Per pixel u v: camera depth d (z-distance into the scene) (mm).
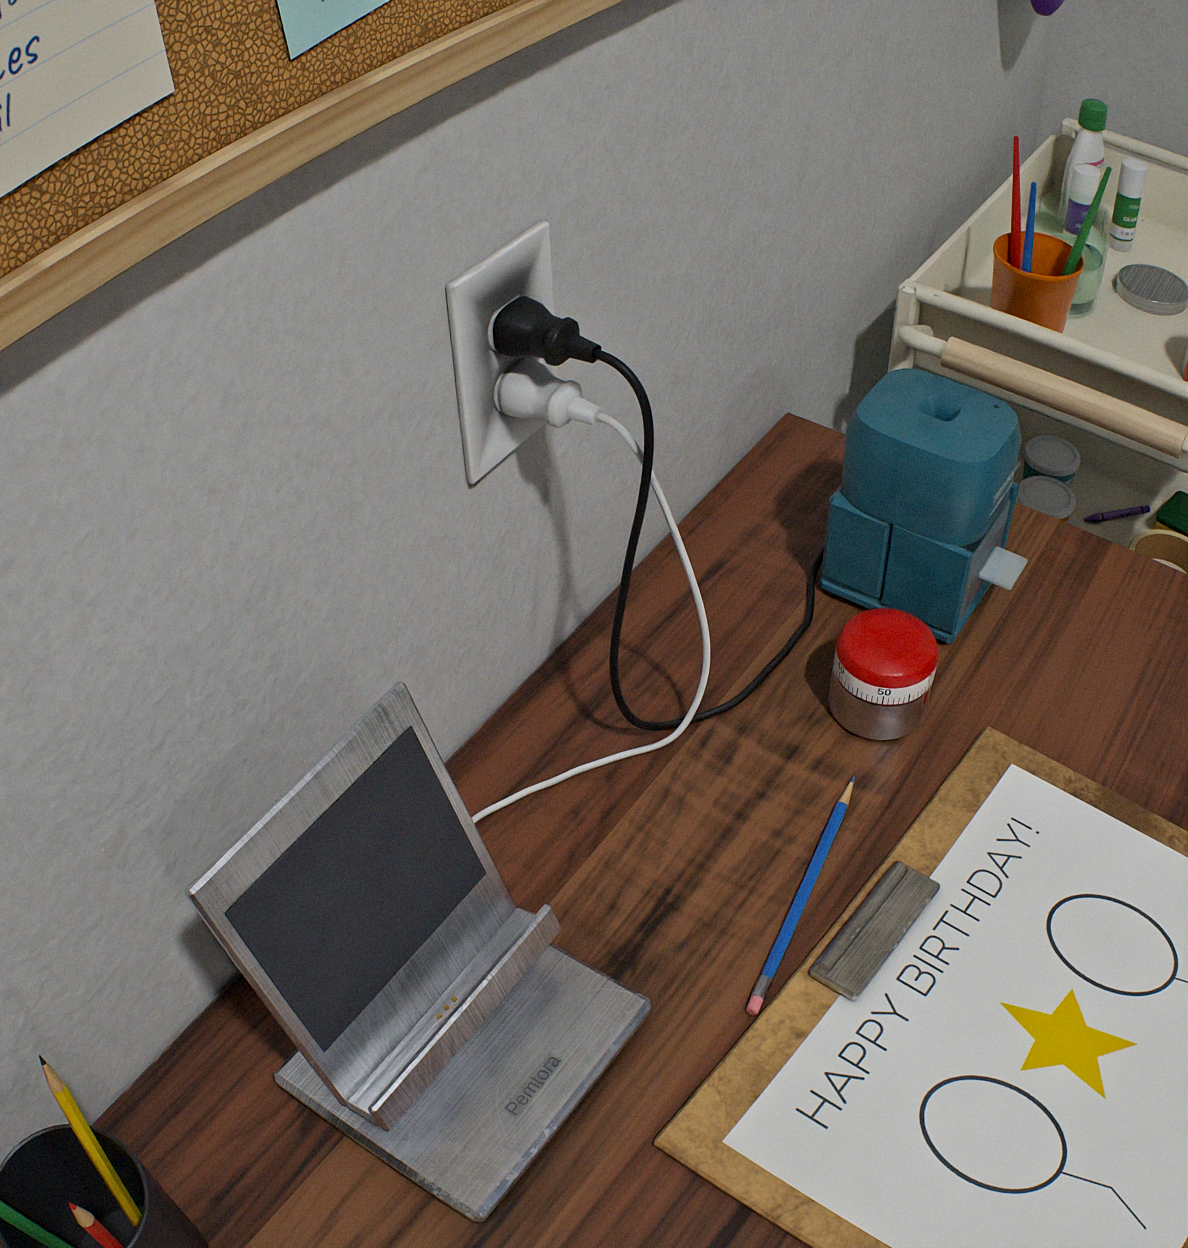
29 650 499
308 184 527
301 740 685
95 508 502
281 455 585
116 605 533
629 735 824
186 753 609
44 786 534
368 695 722
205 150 457
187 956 669
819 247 990
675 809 783
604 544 887
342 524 643
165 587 554
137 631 550
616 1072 665
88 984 606
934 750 808
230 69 449
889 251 1121
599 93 670
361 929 604
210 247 497
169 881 633
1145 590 901
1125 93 1281
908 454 789
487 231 643
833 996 685
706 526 958
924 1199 599
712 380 925
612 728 829
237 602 599
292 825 565
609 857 761
